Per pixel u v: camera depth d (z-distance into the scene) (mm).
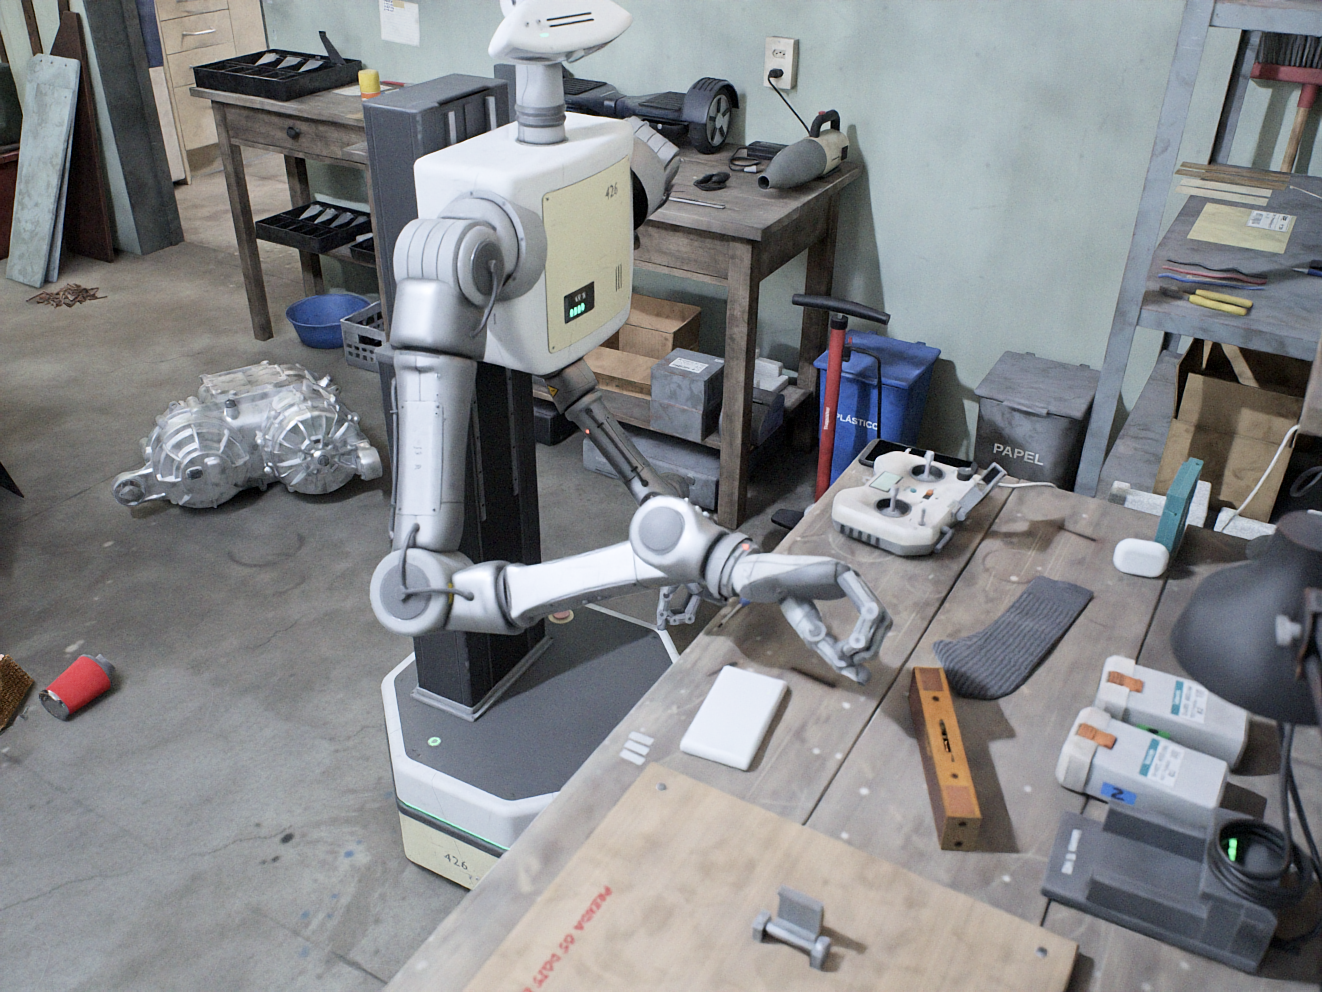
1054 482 2746
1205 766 1070
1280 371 2098
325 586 2722
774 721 1182
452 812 1860
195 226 4890
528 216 1406
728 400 2772
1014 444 2743
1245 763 1137
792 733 1167
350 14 3530
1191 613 857
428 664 1963
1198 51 1526
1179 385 1978
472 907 984
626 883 984
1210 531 1490
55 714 2327
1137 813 1019
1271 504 1965
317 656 2505
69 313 4088
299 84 3355
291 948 1880
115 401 3517
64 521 2949
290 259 4565
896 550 1419
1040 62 2607
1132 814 1019
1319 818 1077
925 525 1411
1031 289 2850
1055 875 998
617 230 1590
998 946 934
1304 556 789
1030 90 2644
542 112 1464
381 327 3861
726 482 2888
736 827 1038
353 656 2506
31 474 3146
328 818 2116
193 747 2267
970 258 2892
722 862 1004
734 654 1272
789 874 993
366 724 2327
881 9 2731
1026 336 2910
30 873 2004
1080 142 2640
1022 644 1277
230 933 1904
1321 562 785
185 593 2694
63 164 4226
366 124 1513
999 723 1182
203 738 2289
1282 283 1803
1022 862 1030
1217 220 2058
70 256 4572
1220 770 1066
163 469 2847
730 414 2787
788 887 927
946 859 1032
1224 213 2092
